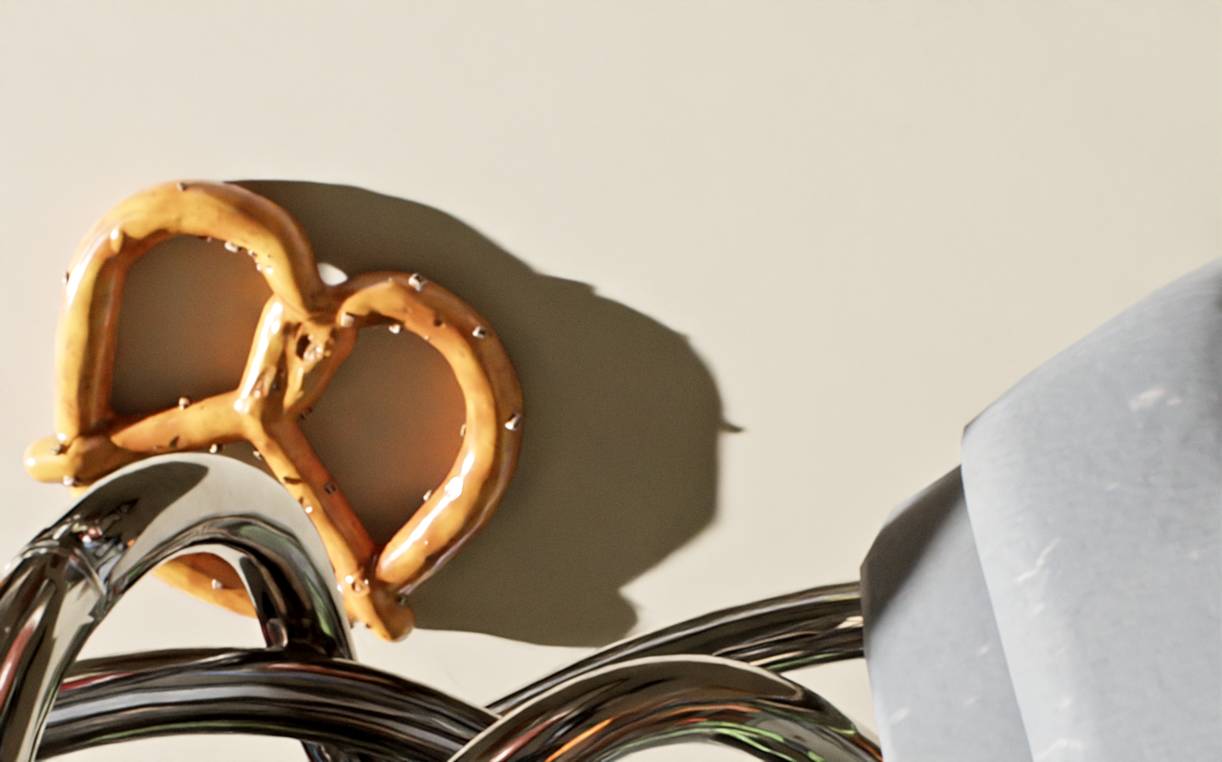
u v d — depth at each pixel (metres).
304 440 0.335
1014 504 0.060
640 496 0.335
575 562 0.341
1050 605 0.056
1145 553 0.055
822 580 0.336
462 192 0.321
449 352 0.324
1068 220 0.311
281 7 0.314
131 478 0.086
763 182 0.314
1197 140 0.304
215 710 0.098
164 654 0.098
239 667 0.098
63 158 0.327
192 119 0.322
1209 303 0.062
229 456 0.342
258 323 0.333
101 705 0.096
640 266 0.321
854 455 0.328
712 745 0.099
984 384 0.321
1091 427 0.060
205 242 0.329
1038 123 0.306
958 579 0.060
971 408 0.323
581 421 0.332
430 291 0.323
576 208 0.319
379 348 0.332
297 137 0.321
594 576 0.341
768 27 0.306
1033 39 0.302
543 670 0.348
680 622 0.110
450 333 0.323
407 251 0.325
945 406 0.323
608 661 0.110
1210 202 0.307
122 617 0.355
